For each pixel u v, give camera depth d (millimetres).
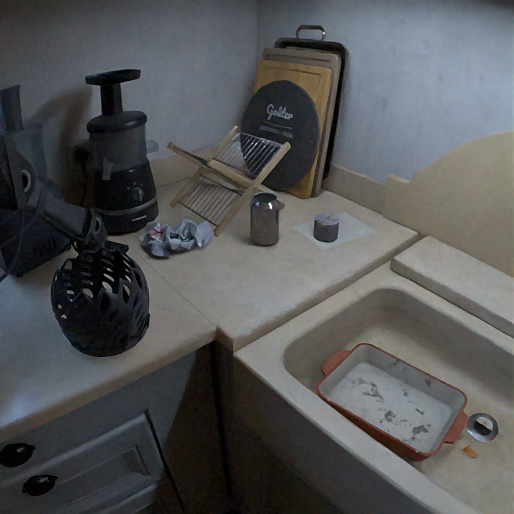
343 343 882
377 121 1057
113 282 763
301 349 776
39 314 736
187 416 842
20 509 603
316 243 993
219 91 1282
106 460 705
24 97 868
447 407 734
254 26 1242
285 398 629
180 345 698
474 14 713
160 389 748
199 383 820
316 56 1067
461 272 876
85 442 658
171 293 815
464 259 924
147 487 846
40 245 849
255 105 1251
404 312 894
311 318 795
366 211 1153
